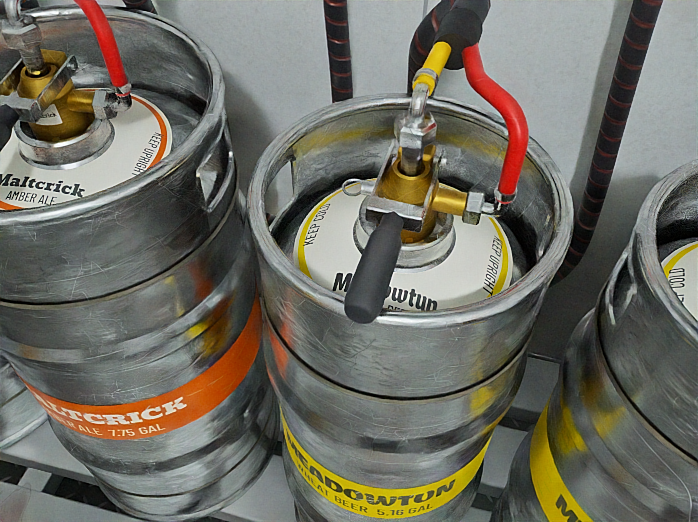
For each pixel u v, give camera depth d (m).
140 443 0.708
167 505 0.851
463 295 0.466
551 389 1.024
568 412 0.545
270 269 0.421
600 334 0.498
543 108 0.801
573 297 1.042
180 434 0.718
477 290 0.471
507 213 0.557
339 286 0.471
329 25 0.698
